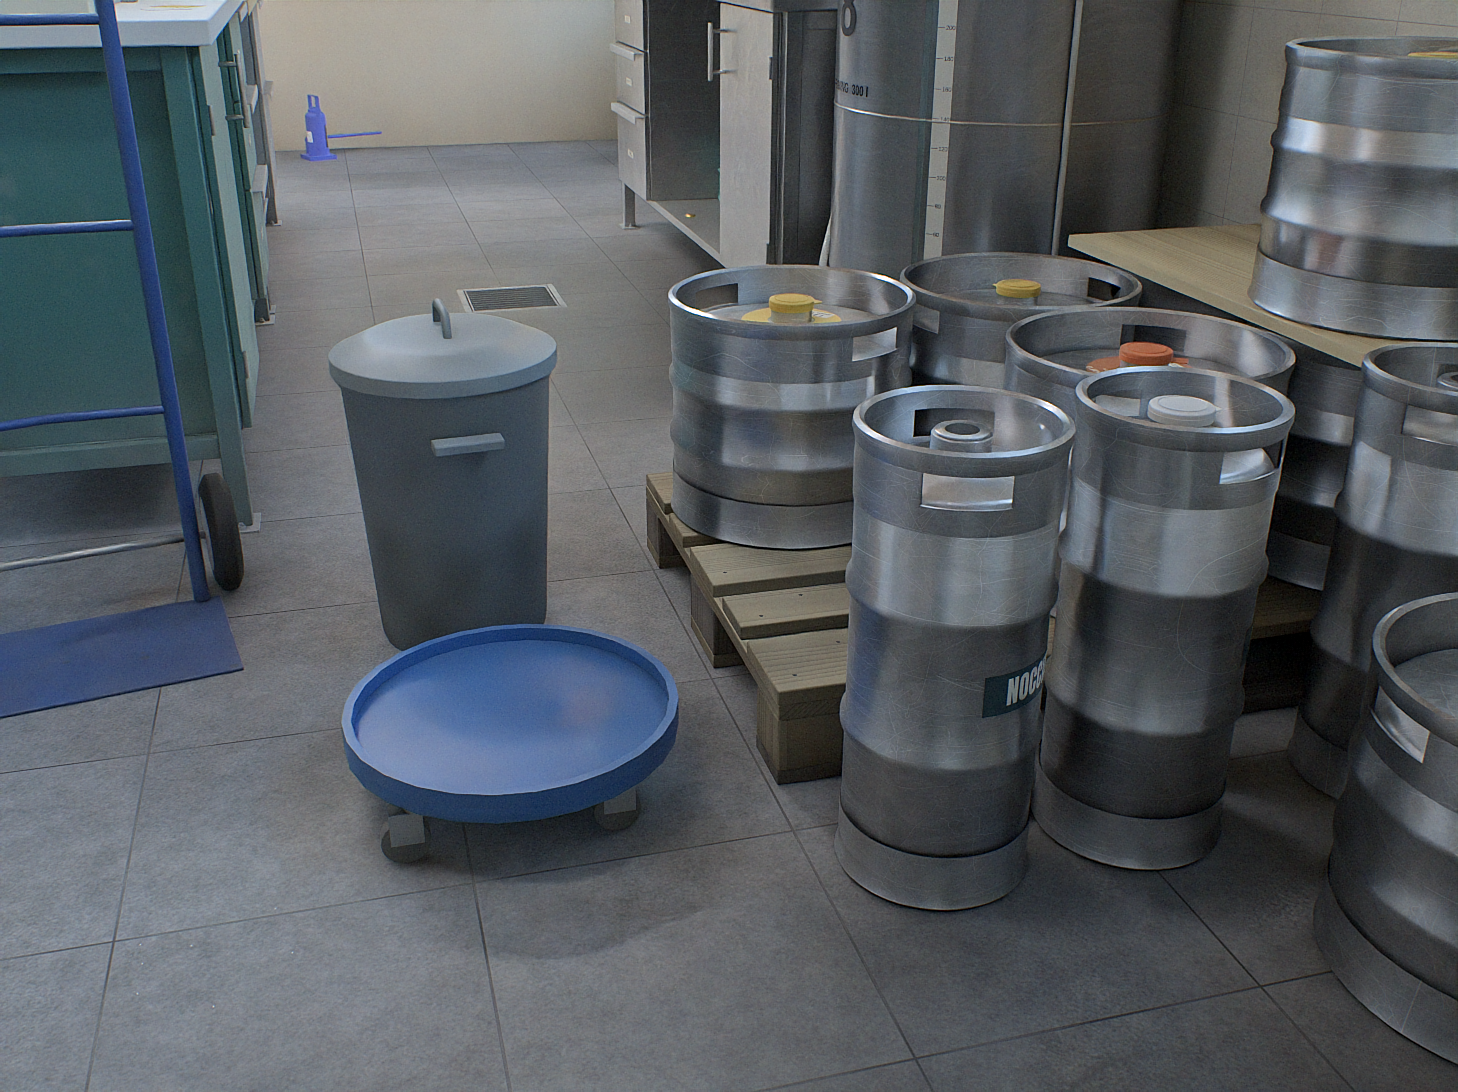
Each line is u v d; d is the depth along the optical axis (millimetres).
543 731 1782
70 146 2340
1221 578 1544
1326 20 2493
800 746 1842
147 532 2614
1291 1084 1385
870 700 1566
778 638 1932
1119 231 2768
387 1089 1374
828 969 1534
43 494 2784
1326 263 1929
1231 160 2797
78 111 2323
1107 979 1521
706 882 1671
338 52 6772
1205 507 1502
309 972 1526
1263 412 1614
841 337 2073
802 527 2186
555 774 1693
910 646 1502
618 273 4533
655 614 2314
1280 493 2063
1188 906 1634
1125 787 1657
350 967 1534
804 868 1697
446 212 5460
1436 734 1340
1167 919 1613
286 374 3520
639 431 3139
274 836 1752
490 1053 1418
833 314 2279
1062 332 2150
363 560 2504
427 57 6887
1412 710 1362
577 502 2756
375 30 6777
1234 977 1524
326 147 6623
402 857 1698
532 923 1602
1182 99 2935
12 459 2478
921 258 2776
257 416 3223
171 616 2283
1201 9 2840
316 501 2756
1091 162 2670
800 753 1847
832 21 3208
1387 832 1423
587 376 3514
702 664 2160
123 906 1627
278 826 1771
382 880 1672
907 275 2351
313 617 2300
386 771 1662
